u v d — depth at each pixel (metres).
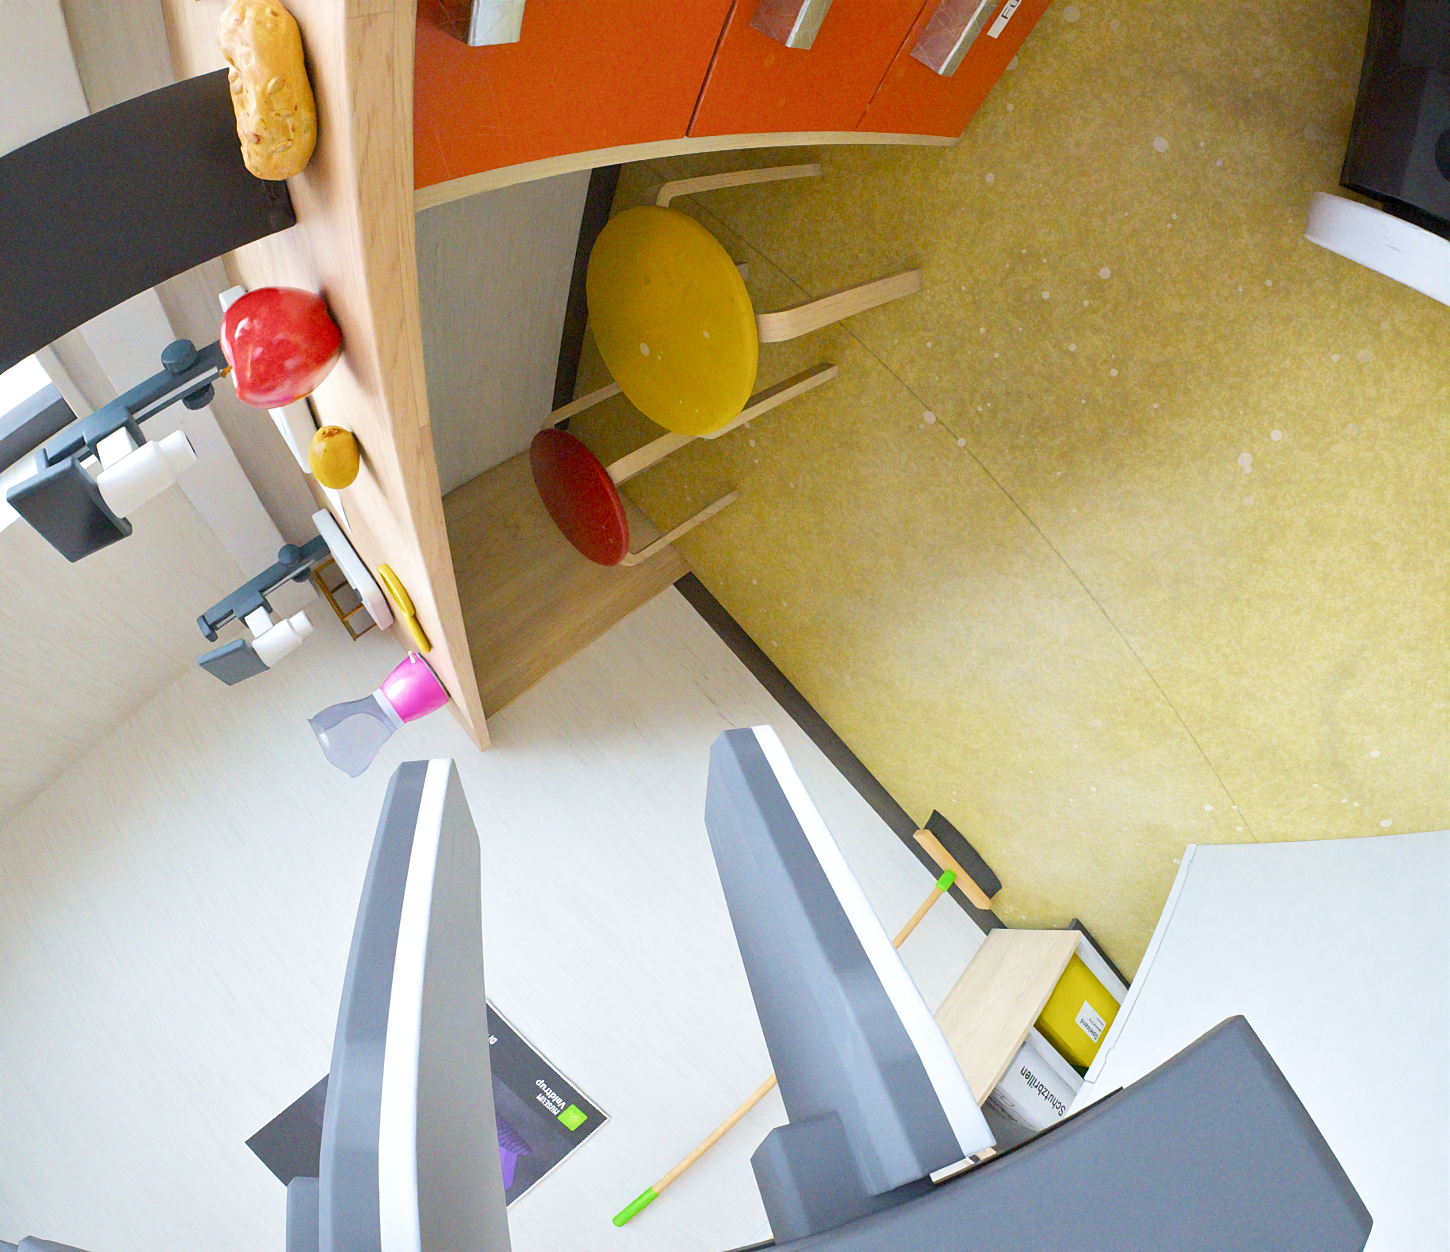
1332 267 0.376
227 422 0.779
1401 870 0.544
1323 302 0.404
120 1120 0.695
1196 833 0.920
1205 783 0.857
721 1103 1.192
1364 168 0.226
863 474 1.051
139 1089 0.749
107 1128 0.671
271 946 1.005
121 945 0.858
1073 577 0.861
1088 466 0.742
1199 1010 0.659
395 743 1.264
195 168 0.193
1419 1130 0.279
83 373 0.497
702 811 1.448
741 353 0.619
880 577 1.176
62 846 0.866
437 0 0.152
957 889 1.587
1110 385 0.653
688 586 1.654
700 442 1.315
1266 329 0.470
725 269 0.563
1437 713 0.487
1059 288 0.624
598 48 0.224
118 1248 0.539
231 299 0.480
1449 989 0.366
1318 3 0.215
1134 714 0.906
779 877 0.062
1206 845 0.908
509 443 1.533
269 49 0.131
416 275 0.254
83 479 0.391
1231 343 0.510
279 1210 0.765
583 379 1.481
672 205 0.944
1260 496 0.579
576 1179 1.024
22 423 0.518
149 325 0.507
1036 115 0.499
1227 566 0.660
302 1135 0.860
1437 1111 0.276
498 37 0.165
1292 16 0.243
